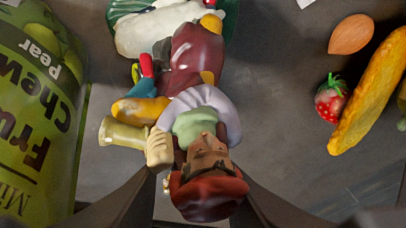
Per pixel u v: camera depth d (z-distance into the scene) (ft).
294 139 1.033
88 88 0.746
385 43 0.704
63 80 0.582
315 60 0.837
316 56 0.829
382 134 1.089
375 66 0.719
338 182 1.245
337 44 0.743
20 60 0.509
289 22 0.752
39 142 0.489
